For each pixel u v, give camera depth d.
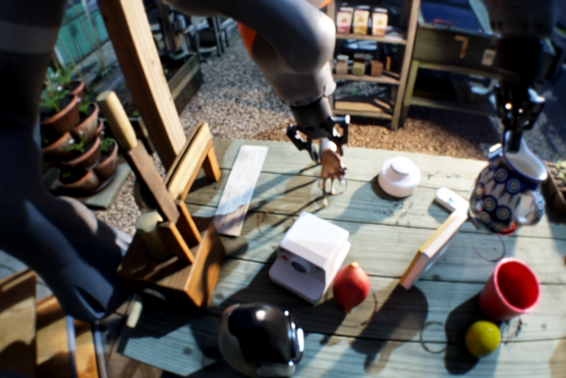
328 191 0.730
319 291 0.529
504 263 0.460
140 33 0.607
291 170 0.787
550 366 0.388
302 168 0.788
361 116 2.212
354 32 1.620
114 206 1.797
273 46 0.381
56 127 1.349
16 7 0.217
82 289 0.494
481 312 0.492
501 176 0.365
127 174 1.938
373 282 0.566
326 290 0.565
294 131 0.620
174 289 0.458
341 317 0.526
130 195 1.831
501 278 0.492
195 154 0.642
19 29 0.234
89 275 0.495
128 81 0.683
